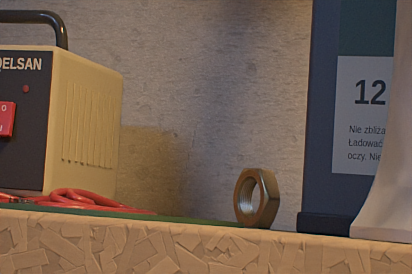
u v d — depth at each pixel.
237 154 0.970
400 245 0.344
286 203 0.945
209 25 0.995
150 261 0.380
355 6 0.605
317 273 0.353
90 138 0.868
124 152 1.020
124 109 1.025
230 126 0.976
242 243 0.366
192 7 1.005
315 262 0.354
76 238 0.394
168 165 0.999
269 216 0.745
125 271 0.384
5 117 0.814
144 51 1.022
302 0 0.958
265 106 0.963
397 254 0.343
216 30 0.992
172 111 1.003
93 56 1.046
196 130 0.990
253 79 0.971
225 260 0.368
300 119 0.947
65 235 0.396
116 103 0.917
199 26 1.000
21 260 0.403
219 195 0.973
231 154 0.972
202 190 0.981
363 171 0.593
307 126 0.610
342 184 0.598
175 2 1.013
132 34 1.030
